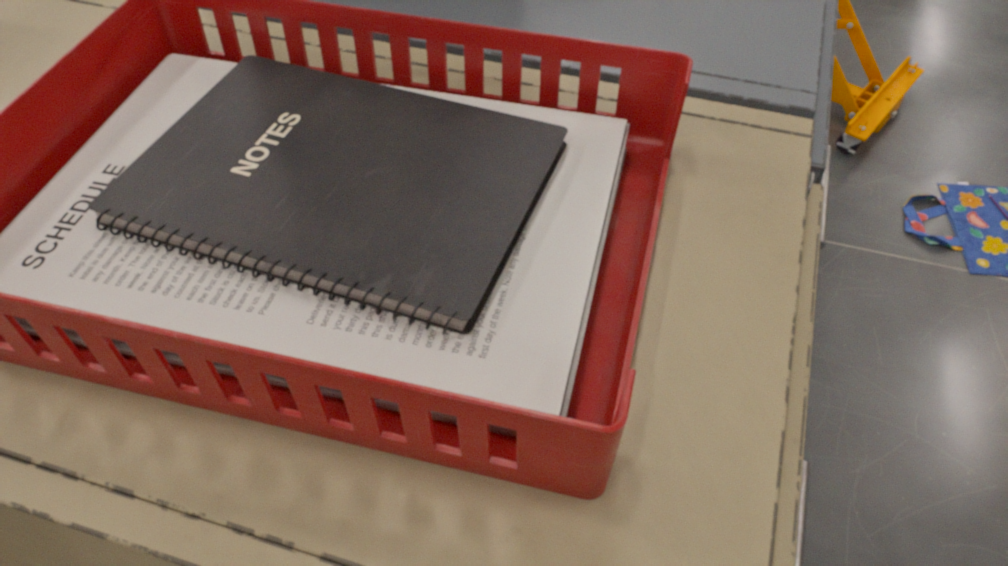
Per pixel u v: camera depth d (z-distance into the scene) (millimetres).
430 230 392
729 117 518
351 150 433
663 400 374
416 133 443
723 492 343
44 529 349
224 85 473
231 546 326
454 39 480
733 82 544
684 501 340
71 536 344
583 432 293
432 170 422
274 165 424
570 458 311
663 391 377
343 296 377
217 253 390
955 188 2437
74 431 362
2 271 389
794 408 426
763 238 445
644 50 455
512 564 321
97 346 343
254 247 384
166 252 398
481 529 331
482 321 369
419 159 428
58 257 396
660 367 386
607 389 373
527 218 412
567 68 558
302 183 415
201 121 450
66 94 453
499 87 540
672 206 462
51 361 368
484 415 302
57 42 576
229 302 376
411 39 581
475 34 474
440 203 405
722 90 538
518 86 492
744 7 610
